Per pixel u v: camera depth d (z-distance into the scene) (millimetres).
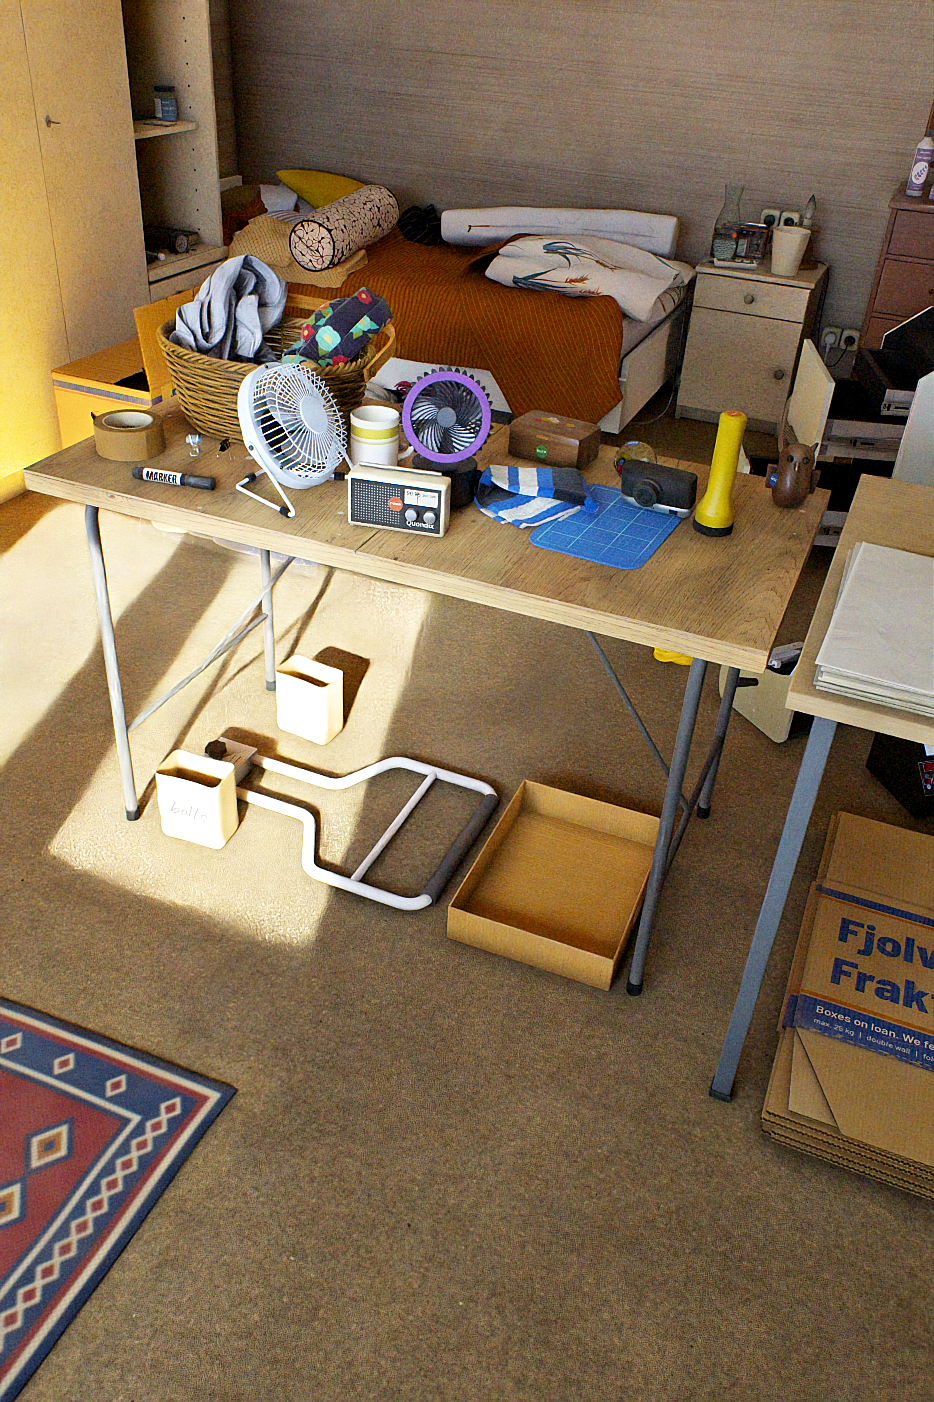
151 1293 1442
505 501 1762
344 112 4606
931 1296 1496
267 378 1832
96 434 1848
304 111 4669
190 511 1713
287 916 2009
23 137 3007
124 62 3280
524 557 1641
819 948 1905
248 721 2499
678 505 1759
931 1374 1412
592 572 1614
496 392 3899
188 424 2007
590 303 3669
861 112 3907
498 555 1642
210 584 3013
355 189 4440
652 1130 1684
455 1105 1701
